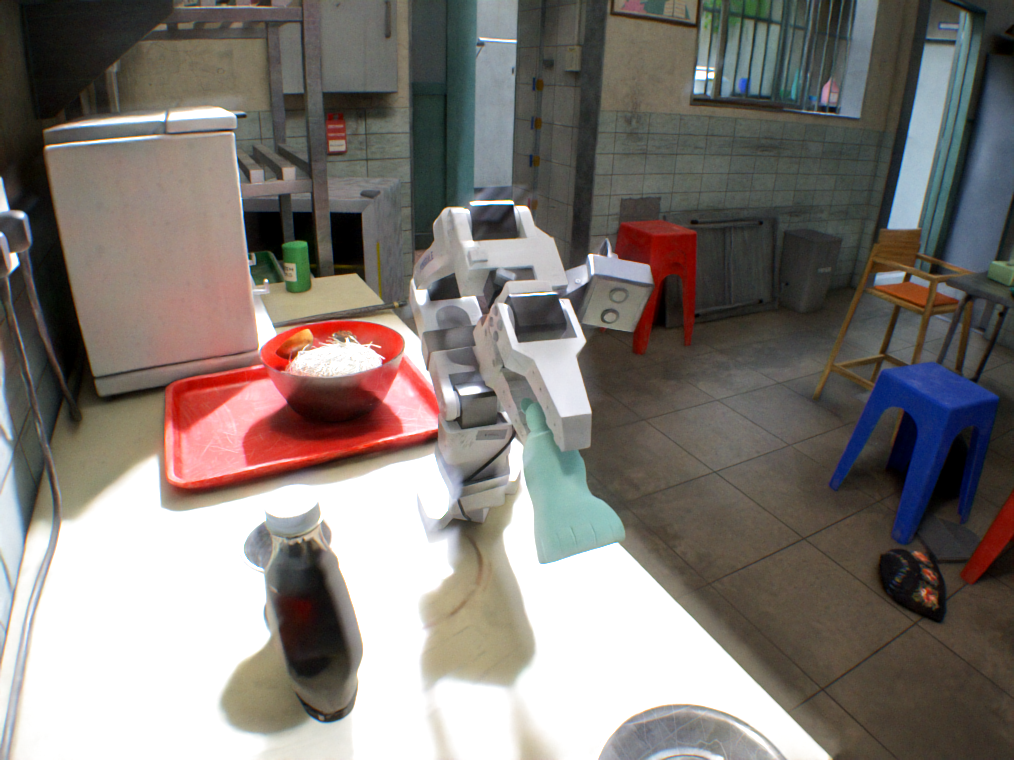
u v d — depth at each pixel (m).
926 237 4.749
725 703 0.390
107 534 0.506
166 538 0.508
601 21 2.642
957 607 1.559
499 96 4.936
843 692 1.331
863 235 4.142
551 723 0.376
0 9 0.606
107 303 0.666
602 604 0.469
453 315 0.539
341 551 0.510
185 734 0.350
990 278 1.957
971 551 1.750
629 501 1.978
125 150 0.613
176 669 0.392
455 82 4.180
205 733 0.352
